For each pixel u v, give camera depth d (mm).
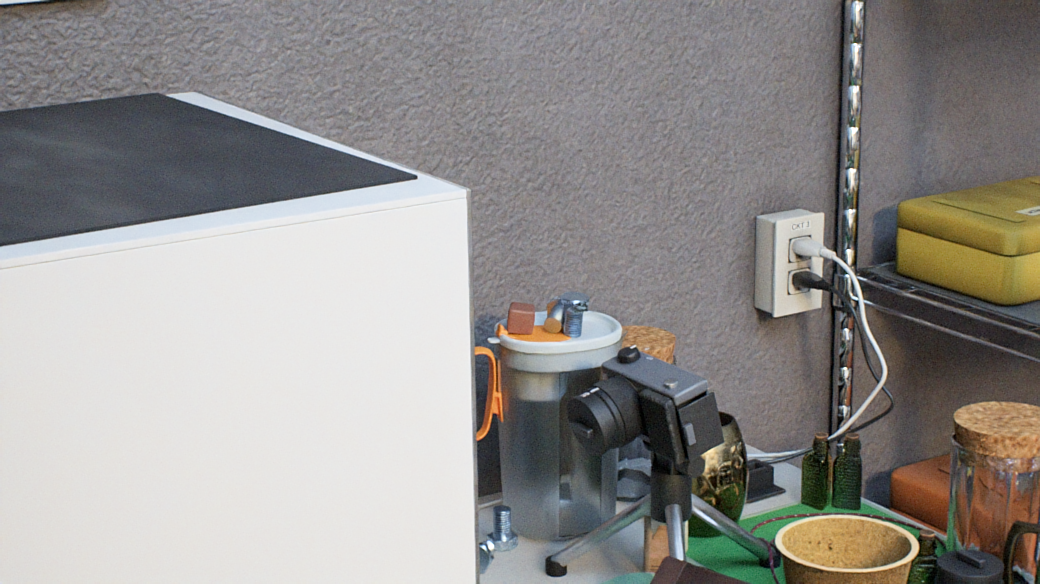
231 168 1426
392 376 1363
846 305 2324
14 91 1744
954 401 2509
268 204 1325
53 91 1763
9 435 1220
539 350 1930
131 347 1251
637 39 2104
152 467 1279
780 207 2271
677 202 2186
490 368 1978
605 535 1880
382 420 1367
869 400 2184
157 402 1270
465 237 1369
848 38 2242
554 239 2105
